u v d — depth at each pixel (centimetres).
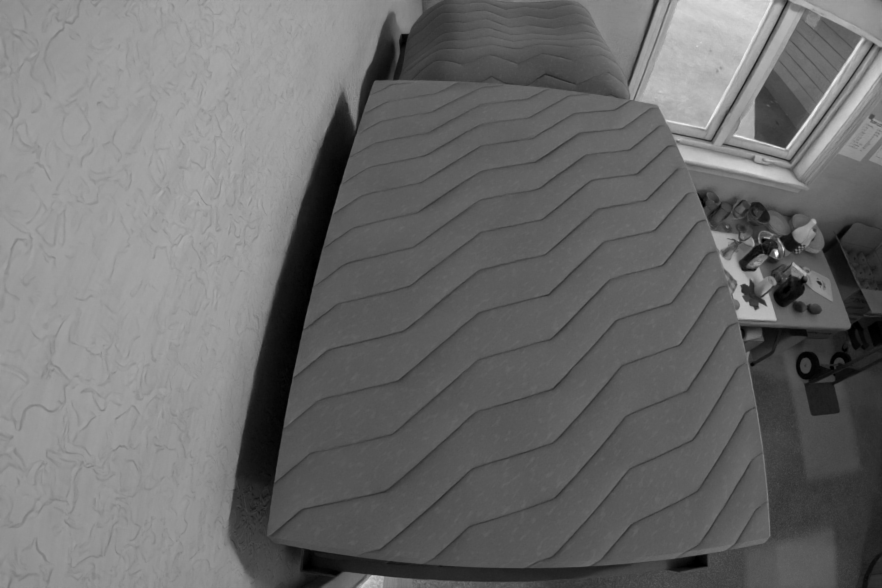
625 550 20.3
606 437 23.5
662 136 36.9
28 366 9.2
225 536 21.5
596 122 37.5
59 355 10.6
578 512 21.5
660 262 29.5
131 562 13.0
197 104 17.4
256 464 26.8
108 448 12.8
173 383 17.6
